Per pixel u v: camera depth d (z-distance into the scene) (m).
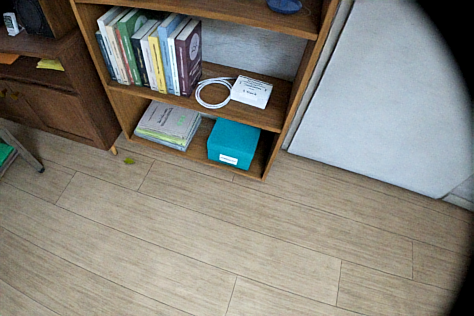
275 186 1.117
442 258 0.945
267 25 0.509
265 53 0.831
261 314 0.856
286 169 1.163
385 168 1.053
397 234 1.006
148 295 0.883
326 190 1.110
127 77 0.835
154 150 1.207
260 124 0.778
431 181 1.003
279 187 1.114
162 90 0.831
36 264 0.921
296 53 0.791
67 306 0.851
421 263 0.939
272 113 0.803
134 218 1.030
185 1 0.550
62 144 1.220
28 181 1.110
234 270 0.933
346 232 1.011
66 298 0.865
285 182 1.128
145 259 0.948
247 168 1.050
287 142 1.173
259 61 0.866
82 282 0.897
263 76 0.897
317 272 0.930
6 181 1.107
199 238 0.992
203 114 1.209
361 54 0.691
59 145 1.217
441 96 0.680
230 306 0.869
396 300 0.869
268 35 0.771
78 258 0.941
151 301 0.873
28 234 0.982
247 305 0.872
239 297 0.885
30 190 1.086
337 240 0.994
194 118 1.110
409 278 0.910
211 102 0.824
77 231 0.996
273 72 0.884
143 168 1.154
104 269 0.924
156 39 0.662
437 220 1.037
